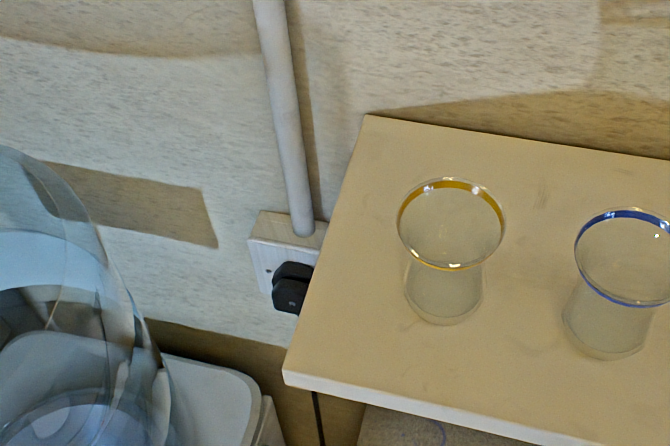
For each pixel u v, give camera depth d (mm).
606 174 532
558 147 547
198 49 570
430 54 517
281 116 572
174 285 877
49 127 695
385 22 506
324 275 499
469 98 540
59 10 576
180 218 761
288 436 1173
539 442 450
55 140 709
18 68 641
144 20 561
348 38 524
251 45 553
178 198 734
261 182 680
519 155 545
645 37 468
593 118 527
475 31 494
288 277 701
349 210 526
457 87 534
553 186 529
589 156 541
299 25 527
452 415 452
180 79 600
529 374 456
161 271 859
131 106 642
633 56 480
